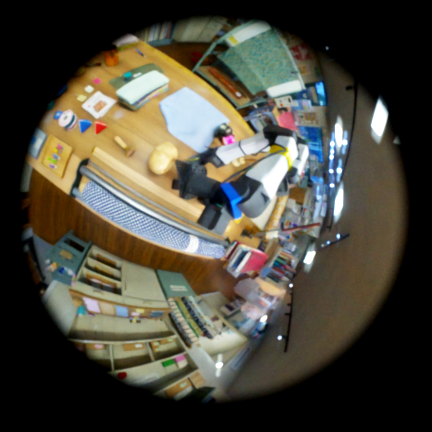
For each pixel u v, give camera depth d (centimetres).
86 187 13.0
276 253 207.7
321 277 96.7
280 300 277.5
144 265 127.1
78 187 13.2
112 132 17.6
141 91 11.2
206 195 26.9
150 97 18.4
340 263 53.5
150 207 42.5
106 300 24.4
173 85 20.5
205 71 46.7
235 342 116.2
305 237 585.8
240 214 24.2
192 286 209.0
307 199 376.1
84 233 50.9
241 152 32.9
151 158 25.1
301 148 32.3
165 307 72.0
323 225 307.2
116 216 24.0
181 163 28.5
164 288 108.9
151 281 104.2
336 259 72.5
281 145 17.1
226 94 90.5
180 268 172.6
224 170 60.5
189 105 33.1
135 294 61.6
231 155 35.5
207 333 58.7
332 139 134.7
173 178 45.4
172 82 18.8
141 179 35.9
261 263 89.0
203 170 28.6
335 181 182.5
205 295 248.3
